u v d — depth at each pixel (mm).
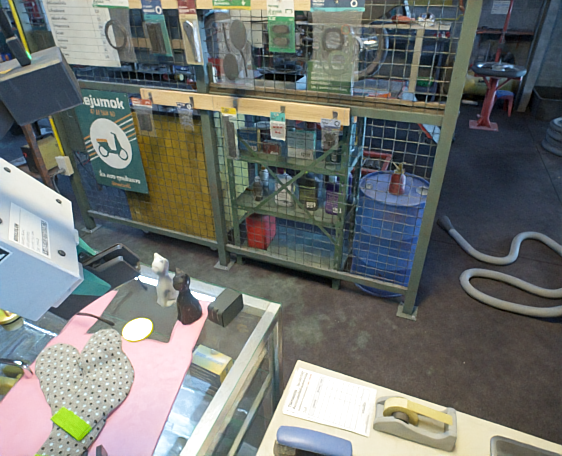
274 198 2198
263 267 2364
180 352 680
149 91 1895
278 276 2291
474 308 2050
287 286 2216
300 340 1884
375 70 3161
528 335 1889
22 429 563
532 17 4874
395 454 708
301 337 1900
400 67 5766
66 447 532
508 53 4959
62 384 613
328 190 1977
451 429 692
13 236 272
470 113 5006
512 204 2987
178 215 2389
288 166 1862
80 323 738
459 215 2855
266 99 1714
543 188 3210
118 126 2115
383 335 1904
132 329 717
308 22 1575
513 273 2289
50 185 2790
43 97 260
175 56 1842
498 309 2041
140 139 2190
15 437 553
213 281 2258
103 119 2130
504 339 1871
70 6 1836
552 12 4436
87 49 1925
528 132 4380
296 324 1972
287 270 2338
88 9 1807
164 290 754
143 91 1909
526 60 5108
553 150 3804
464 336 1890
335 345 1855
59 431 552
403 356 1795
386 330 1931
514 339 1870
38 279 287
